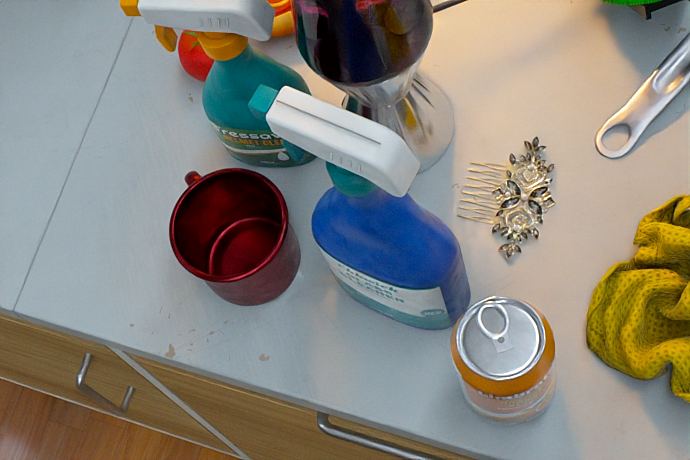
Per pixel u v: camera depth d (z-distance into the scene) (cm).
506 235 90.0
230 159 100.0
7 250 103.9
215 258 97.1
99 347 125.2
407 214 76.6
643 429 82.4
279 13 100.0
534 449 84.4
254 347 93.7
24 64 110.2
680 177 87.6
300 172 97.6
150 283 98.4
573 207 89.4
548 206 89.8
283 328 93.5
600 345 84.5
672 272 83.3
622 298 83.3
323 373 91.2
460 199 92.5
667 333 83.7
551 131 92.0
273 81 88.1
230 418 138.1
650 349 82.5
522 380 75.7
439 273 79.6
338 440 124.6
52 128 106.7
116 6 109.1
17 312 101.7
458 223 91.8
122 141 103.9
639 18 92.8
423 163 93.4
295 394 91.4
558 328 86.7
